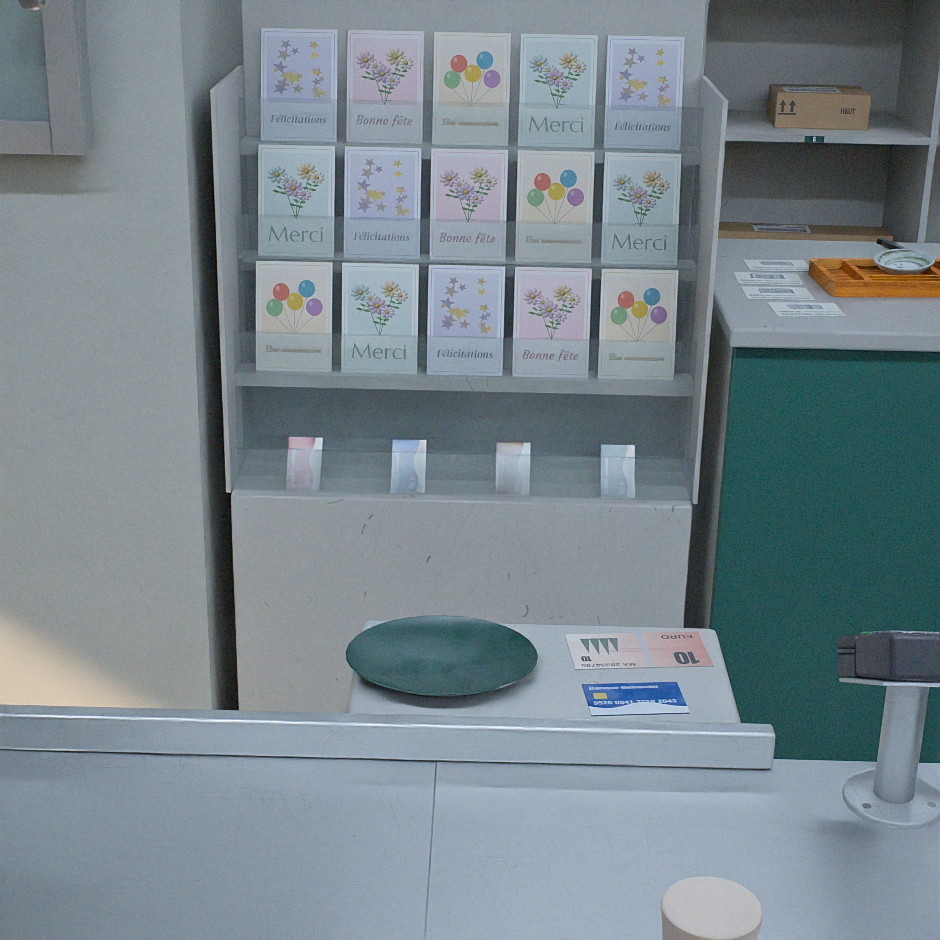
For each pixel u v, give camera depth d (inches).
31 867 46.53
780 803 50.38
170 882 45.98
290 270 98.00
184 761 52.01
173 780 50.95
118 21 86.69
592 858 47.46
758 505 96.39
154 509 97.19
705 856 47.66
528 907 45.22
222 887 45.81
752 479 95.78
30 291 92.31
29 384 94.39
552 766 52.15
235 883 46.00
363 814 49.38
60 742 52.21
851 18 168.91
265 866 46.79
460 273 97.89
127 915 44.54
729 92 171.94
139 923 44.23
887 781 49.80
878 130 161.94
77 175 89.80
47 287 92.21
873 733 101.99
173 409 94.80
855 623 99.16
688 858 47.55
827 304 96.58
